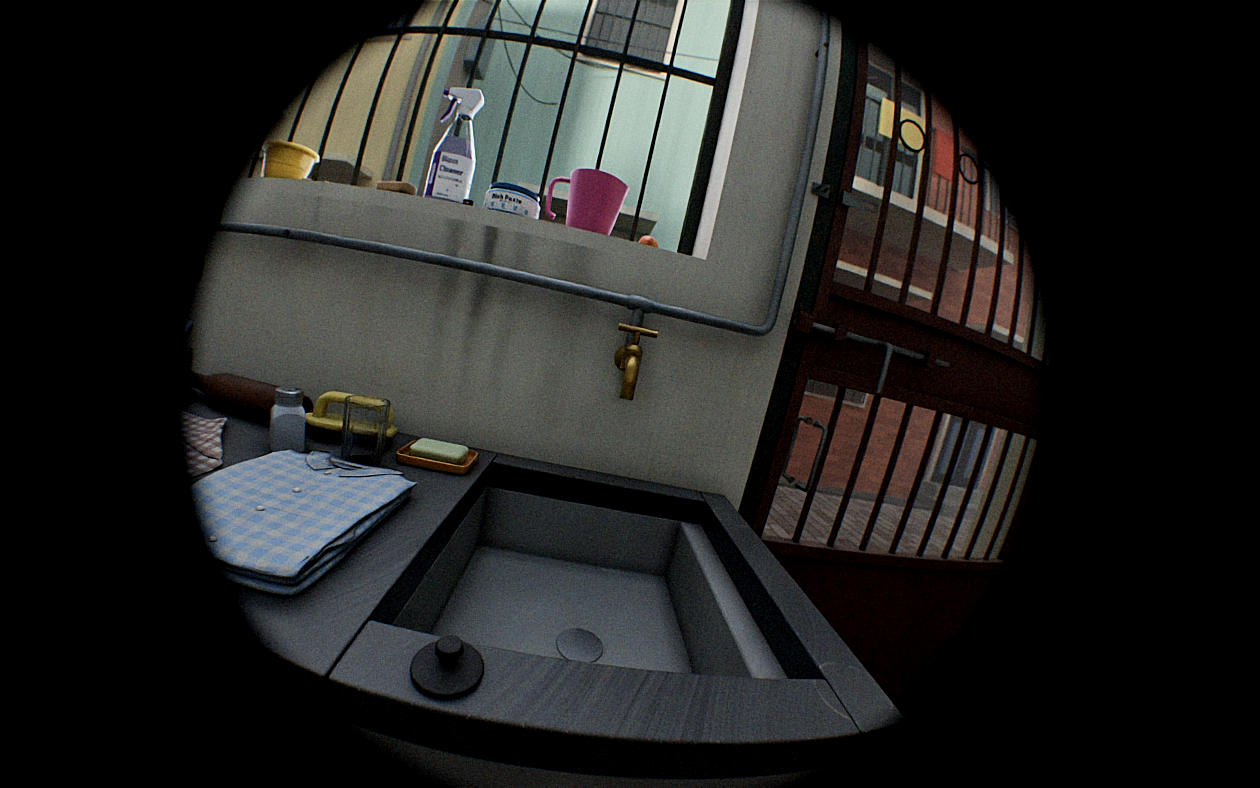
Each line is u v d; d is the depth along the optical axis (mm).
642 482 770
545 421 760
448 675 249
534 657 296
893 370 806
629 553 748
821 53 645
